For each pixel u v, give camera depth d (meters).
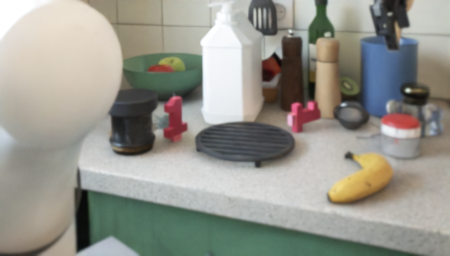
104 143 0.903
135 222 0.793
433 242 0.596
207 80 0.987
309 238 0.680
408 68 0.986
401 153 0.801
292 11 1.230
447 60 1.108
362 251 0.653
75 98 0.285
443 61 1.112
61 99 0.279
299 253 0.688
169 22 1.379
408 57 0.984
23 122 0.275
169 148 0.871
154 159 0.824
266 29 1.217
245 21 1.085
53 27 0.283
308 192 0.696
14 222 0.335
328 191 0.668
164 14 1.383
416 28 1.128
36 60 0.273
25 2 0.294
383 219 0.620
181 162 0.810
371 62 1.009
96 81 0.295
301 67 1.058
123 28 1.441
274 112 1.059
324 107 1.006
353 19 1.181
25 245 0.343
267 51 1.273
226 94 0.974
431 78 1.125
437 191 0.689
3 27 0.278
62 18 0.289
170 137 0.887
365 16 1.170
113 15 1.451
